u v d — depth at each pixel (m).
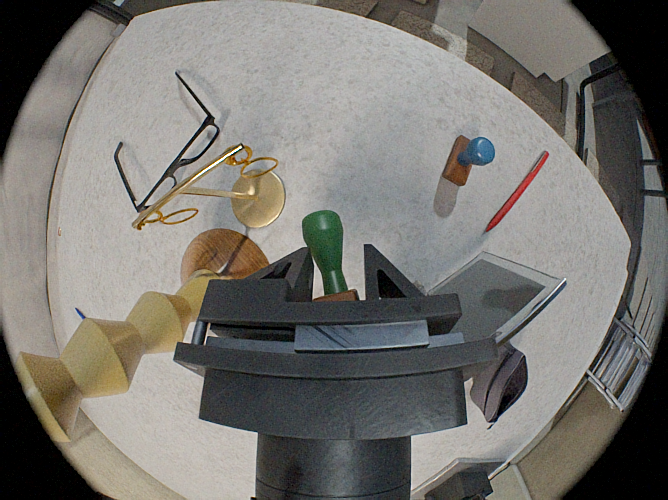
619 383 0.498
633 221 0.768
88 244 0.283
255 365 0.067
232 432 0.298
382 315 0.074
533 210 0.224
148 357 0.294
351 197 0.241
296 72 0.228
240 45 0.226
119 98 0.247
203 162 0.248
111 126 0.254
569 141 0.786
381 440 0.058
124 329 0.107
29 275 0.245
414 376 0.064
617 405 0.381
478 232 0.234
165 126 0.247
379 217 0.241
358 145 0.234
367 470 0.051
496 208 0.229
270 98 0.234
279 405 0.062
